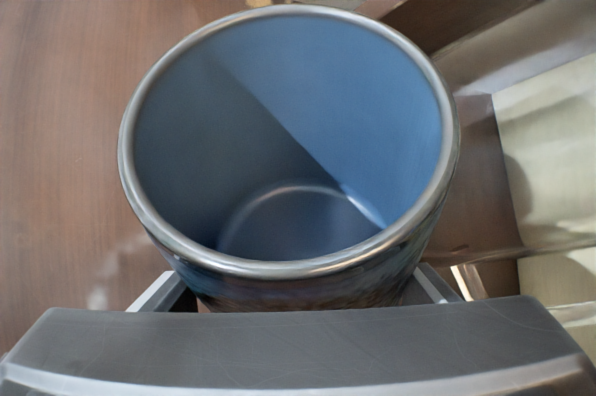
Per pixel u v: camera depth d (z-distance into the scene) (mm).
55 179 189
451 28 281
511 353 59
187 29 241
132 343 67
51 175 188
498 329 66
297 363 62
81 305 185
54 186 188
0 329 159
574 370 54
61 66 197
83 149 199
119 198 205
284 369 60
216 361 62
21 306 168
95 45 209
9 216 173
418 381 56
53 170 189
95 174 200
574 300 324
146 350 65
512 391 54
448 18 268
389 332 69
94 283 191
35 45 189
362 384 56
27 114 184
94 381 56
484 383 55
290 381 58
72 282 185
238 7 263
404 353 63
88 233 194
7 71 179
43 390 55
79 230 191
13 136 179
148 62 225
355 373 59
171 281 129
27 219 178
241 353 65
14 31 182
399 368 59
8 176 175
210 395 56
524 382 54
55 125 192
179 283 129
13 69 181
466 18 268
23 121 182
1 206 171
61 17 199
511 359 58
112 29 215
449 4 251
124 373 59
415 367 59
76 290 185
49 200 185
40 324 70
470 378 55
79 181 195
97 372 58
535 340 61
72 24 202
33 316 171
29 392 55
